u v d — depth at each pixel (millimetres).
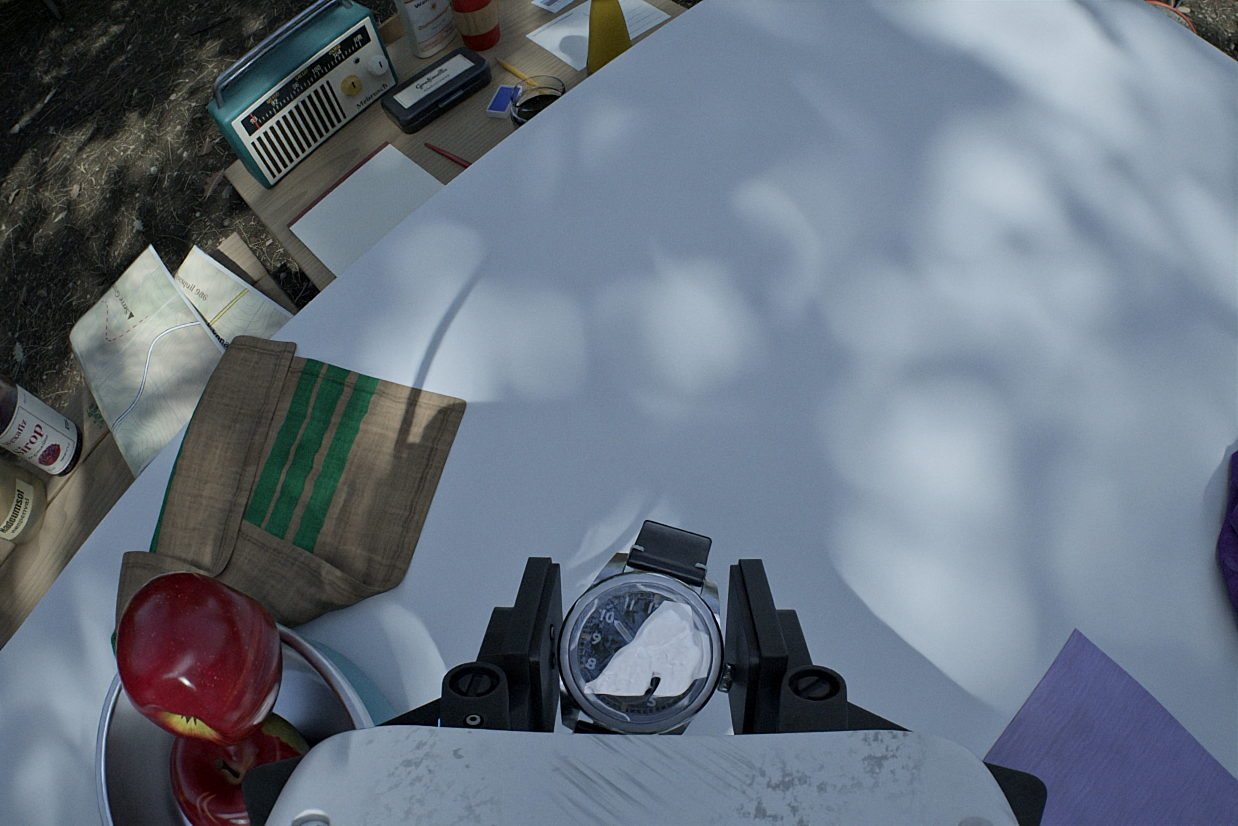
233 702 231
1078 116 473
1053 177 448
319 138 762
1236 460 348
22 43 1998
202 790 243
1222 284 407
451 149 756
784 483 374
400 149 763
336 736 90
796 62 500
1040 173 449
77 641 354
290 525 379
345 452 394
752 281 424
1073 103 479
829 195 447
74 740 327
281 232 729
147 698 217
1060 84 488
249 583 356
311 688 333
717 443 386
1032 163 453
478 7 760
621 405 398
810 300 417
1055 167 452
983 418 381
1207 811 275
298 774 83
